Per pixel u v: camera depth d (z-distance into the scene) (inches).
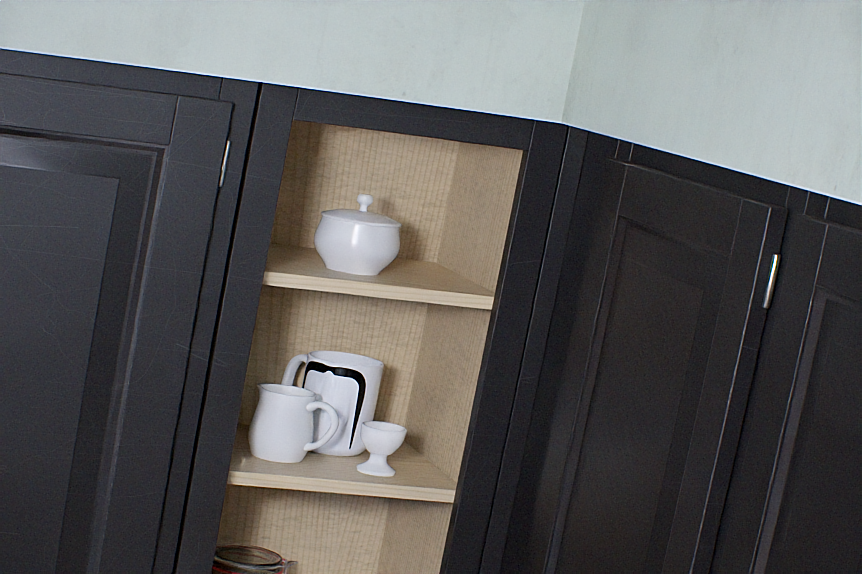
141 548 90.61
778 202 76.00
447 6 88.19
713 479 76.33
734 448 76.31
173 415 89.84
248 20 86.02
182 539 91.87
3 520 88.78
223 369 90.86
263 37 86.34
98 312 88.18
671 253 82.55
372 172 103.14
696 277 79.97
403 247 104.33
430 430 102.48
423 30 88.12
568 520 88.47
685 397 79.47
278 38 86.51
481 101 89.42
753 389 75.94
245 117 88.93
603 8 87.74
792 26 71.87
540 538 90.27
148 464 89.96
